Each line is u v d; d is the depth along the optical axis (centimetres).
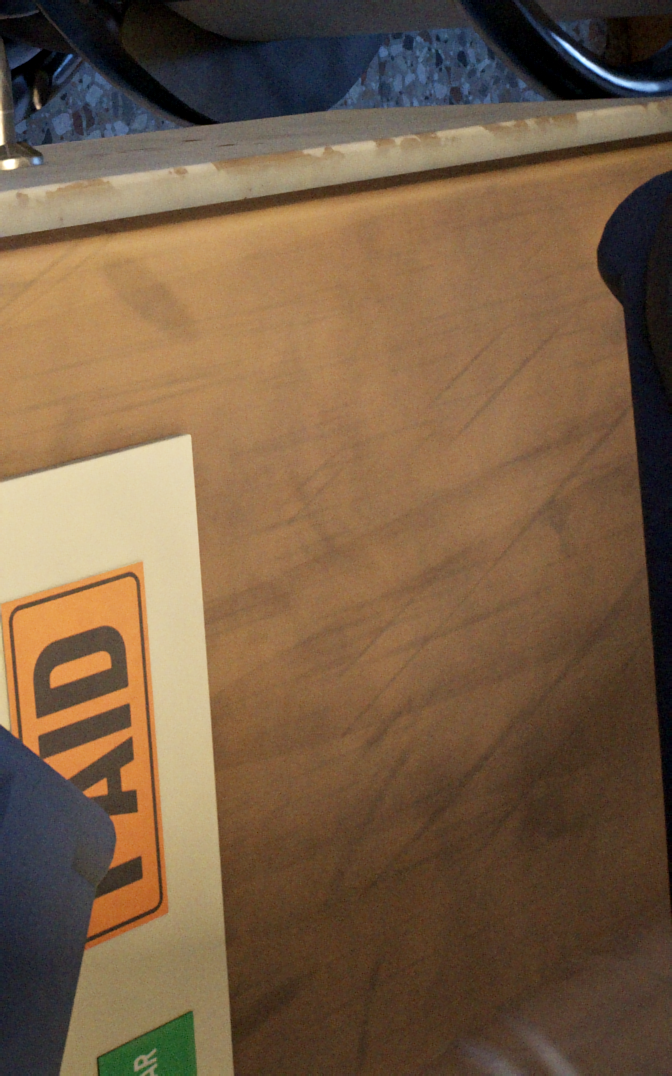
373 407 38.8
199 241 35.7
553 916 42.9
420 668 39.8
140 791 34.3
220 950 35.7
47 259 33.5
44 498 33.0
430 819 40.0
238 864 36.4
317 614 37.8
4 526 32.5
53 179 40.8
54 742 33.1
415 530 39.6
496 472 41.3
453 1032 40.7
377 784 38.9
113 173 41.2
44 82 120.8
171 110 97.4
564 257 42.8
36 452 33.3
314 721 37.7
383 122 53.2
